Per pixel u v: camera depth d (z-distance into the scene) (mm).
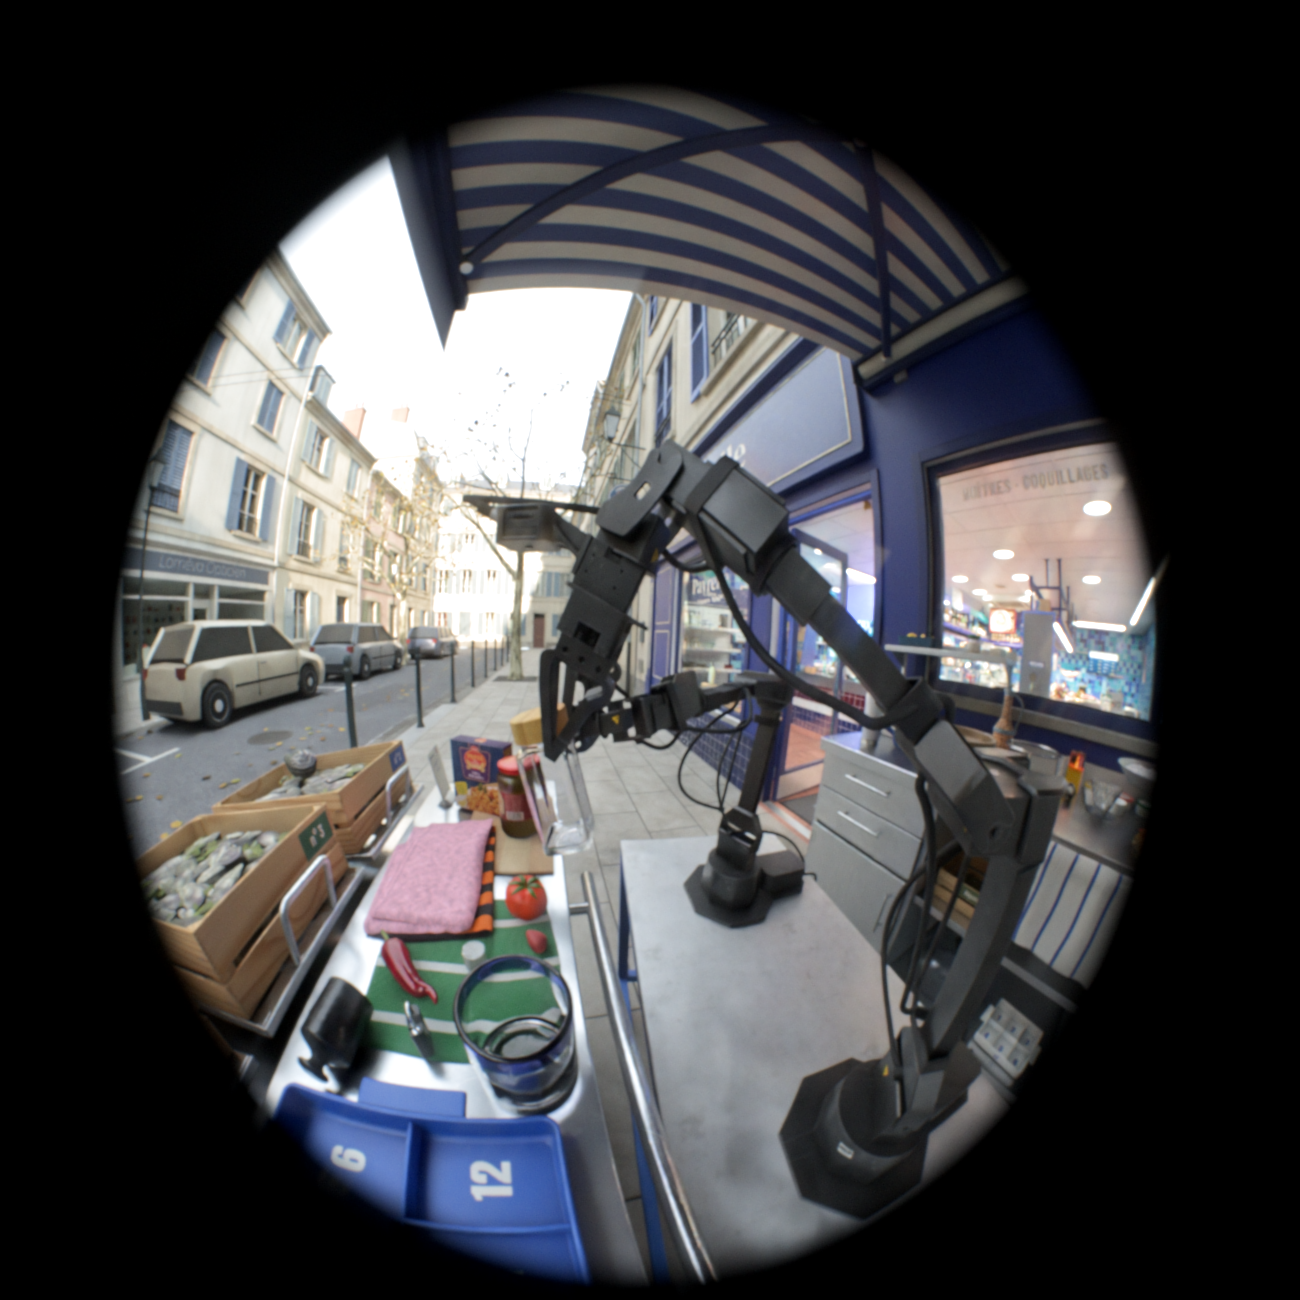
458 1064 174
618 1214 82
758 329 2215
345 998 156
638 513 216
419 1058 165
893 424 1247
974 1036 422
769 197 449
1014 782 118
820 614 178
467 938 314
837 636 174
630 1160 454
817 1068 275
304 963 188
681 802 2685
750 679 592
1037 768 675
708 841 888
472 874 400
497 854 482
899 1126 111
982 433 771
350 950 240
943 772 132
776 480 2239
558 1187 96
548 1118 133
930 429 1039
